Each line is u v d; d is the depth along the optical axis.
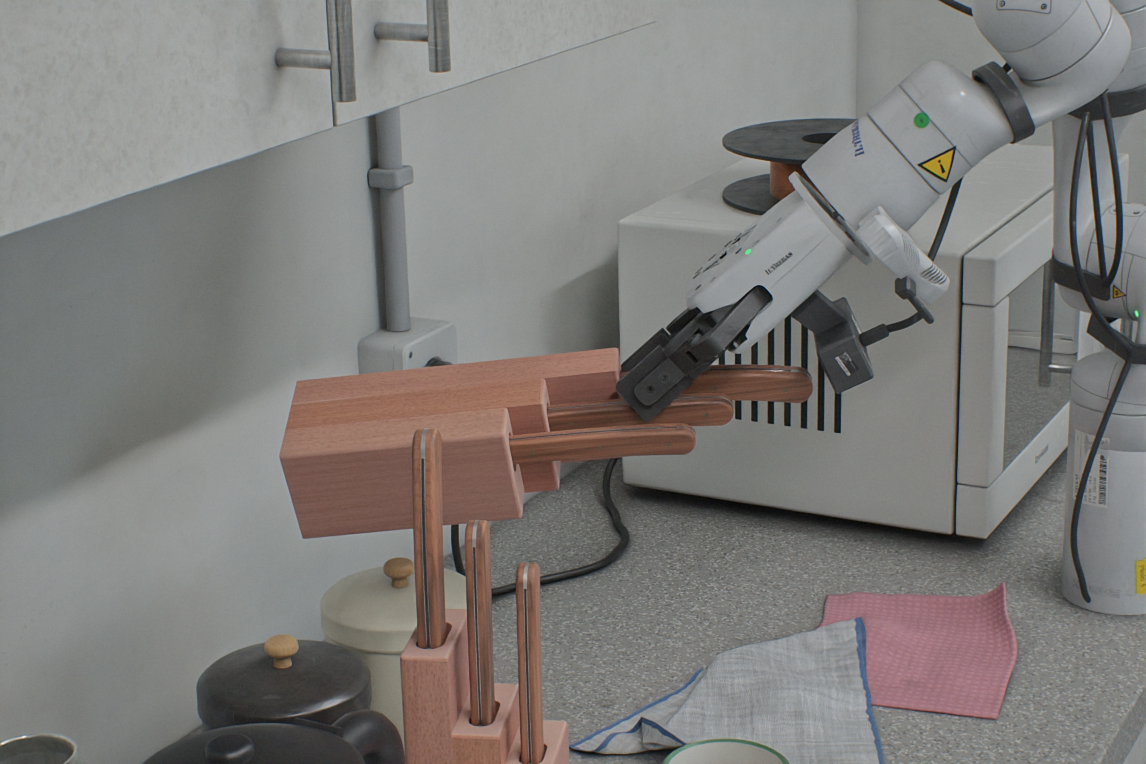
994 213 1.954
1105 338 1.706
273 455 1.666
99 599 1.498
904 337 1.868
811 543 1.927
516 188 1.961
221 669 1.370
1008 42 1.303
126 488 1.510
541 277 2.025
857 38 2.698
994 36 1.306
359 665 1.374
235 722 1.324
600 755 1.553
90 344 1.457
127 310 1.487
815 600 1.807
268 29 1.083
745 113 2.412
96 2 0.965
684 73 2.255
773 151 1.970
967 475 1.877
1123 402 1.708
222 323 1.587
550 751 1.250
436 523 1.208
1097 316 1.634
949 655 1.691
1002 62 2.621
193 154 1.041
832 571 1.865
